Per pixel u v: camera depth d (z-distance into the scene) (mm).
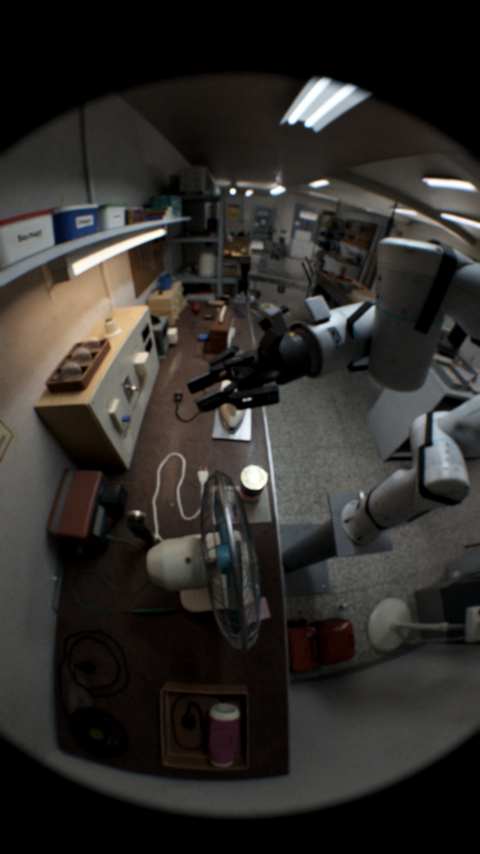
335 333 291
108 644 433
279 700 376
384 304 225
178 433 865
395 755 182
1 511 356
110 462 709
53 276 296
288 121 447
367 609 1189
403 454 1855
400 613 1117
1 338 330
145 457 794
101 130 270
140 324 774
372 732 329
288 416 2156
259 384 310
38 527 480
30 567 419
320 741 358
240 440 863
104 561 573
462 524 1531
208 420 911
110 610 492
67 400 489
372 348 293
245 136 753
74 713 268
